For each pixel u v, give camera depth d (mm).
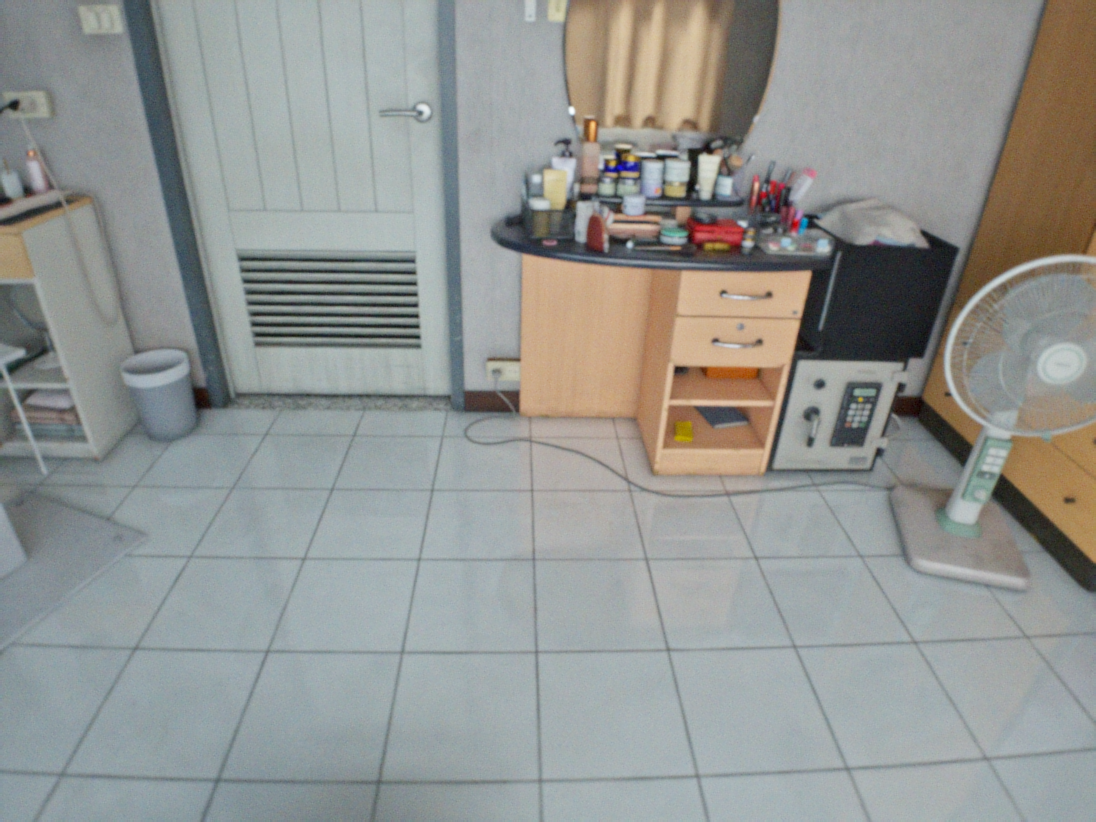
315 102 1939
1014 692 1382
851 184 2037
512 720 1302
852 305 1790
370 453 2115
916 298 1788
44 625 1440
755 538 1819
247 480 1961
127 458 2032
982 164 2018
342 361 2362
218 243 2129
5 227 1614
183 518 1794
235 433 2186
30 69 1762
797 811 1152
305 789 1156
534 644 1472
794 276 1752
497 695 1351
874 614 1580
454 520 1841
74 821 1071
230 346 2312
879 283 1761
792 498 1986
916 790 1187
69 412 1960
